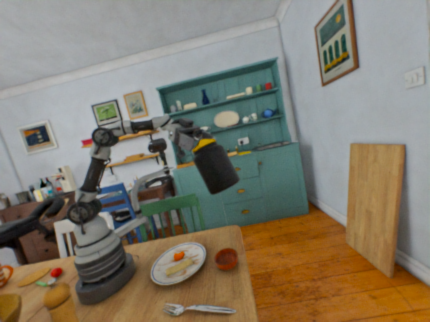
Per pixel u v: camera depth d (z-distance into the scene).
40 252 2.315
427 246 0.986
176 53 2.277
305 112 2.014
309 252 1.483
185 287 0.496
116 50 2.076
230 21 2.022
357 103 1.255
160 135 2.440
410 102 0.915
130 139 2.463
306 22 1.637
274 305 1.106
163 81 2.333
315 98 1.757
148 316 0.432
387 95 1.027
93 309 0.492
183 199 1.008
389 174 1.066
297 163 1.987
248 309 0.393
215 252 0.622
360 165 1.288
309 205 2.301
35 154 2.543
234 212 2.098
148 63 2.307
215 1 1.684
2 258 2.251
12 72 2.046
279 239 1.744
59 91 2.399
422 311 0.903
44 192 2.324
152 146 0.762
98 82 2.364
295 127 2.362
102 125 2.426
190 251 0.649
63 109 2.434
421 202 0.968
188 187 2.081
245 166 2.012
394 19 0.905
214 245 0.666
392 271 1.099
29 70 2.080
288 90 2.296
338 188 1.700
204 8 1.740
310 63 1.714
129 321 0.430
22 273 0.784
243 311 0.391
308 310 1.032
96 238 0.541
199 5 1.688
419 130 0.901
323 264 1.330
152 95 2.365
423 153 0.906
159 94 2.147
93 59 2.147
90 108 2.419
